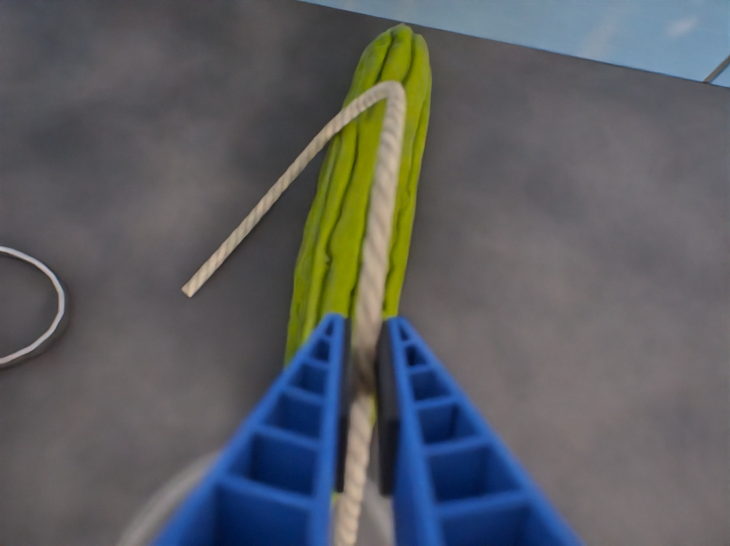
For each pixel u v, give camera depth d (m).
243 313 0.197
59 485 0.174
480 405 0.191
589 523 0.180
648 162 0.229
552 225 0.216
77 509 0.172
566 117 0.234
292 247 0.206
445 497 0.064
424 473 0.057
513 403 0.192
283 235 0.208
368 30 0.244
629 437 0.190
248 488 0.053
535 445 0.187
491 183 0.221
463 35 0.246
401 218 0.178
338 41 0.241
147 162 0.215
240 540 0.055
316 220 0.177
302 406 0.071
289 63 0.235
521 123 0.232
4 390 0.183
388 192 0.097
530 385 0.194
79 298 0.195
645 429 0.191
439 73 0.238
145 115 0.222
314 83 0.232
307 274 0.171
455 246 0.211
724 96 0.243
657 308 0.207
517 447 0.187
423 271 0.206
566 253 0.212
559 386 0.195
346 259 0.164
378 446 0.081
